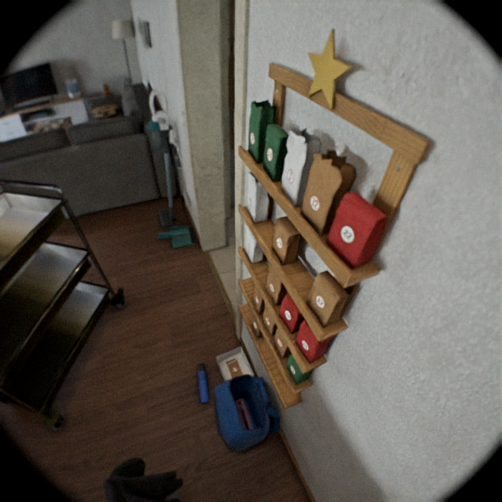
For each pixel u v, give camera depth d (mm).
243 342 1793
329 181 422
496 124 236
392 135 339
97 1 3524
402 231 393
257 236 740
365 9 331
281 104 594
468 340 327
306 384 833
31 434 1321
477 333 313
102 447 1345
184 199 2489
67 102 4036
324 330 560
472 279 307
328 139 494
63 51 3823
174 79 1739
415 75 303
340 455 797
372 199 433
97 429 1407
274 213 804
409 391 454
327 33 413
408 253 393
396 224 400
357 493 742
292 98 563
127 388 1588
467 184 285
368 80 371
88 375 1618
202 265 2317
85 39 3860
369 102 383
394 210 387
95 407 1490
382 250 441
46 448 1286
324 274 533
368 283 495
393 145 342
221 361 1748
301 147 473
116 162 2397
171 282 2175
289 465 1356
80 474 1228
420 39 279
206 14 1264
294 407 1119
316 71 428
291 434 1283
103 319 1905
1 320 1275
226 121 2105
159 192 2818
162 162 2585
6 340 1202
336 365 687
